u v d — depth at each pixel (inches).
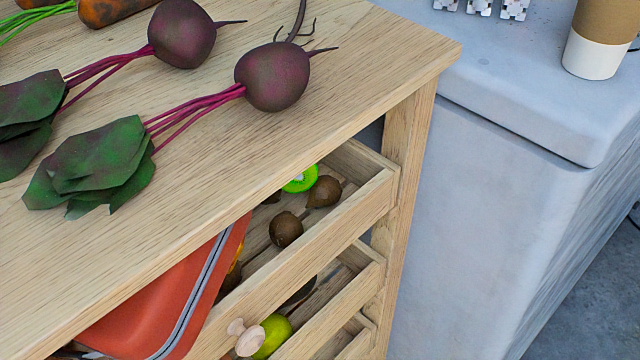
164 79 21.04
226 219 16.73
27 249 15.42
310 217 27.48
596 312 54.71
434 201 31.41
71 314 14.02
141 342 16.97
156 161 17.91
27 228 15.94
